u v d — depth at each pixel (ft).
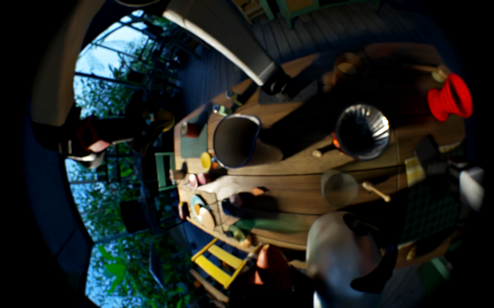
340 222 0.586
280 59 3.360
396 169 0.511
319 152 0.603
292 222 1.017
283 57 3.291
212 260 6.094
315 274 0.368
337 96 0.782
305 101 0.920
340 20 1.897
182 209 2.128
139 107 0.569
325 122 0.860
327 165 0.859
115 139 0.416
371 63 0.554
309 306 0.192
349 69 0.581
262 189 1.203
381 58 0.474
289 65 0.998
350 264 0.285
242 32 0.327
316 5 1.729
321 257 0.432
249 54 0.445
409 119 0.418
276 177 1.120
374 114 0.467
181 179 2.176
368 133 0.566
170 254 10.442
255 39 0.380
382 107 0.565
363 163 0.687
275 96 1.040
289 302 0.200
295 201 1.010
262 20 3.635
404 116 0.452
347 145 0.631
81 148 0.233
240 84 1.357
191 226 7.216
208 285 2.035
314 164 0.921
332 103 0.813
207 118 1.727
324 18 2.201
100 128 0.301
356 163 0.722
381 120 0.437
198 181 1.443
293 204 1.020
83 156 0.256
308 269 0.455
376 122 0.478
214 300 1.977
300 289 0.256
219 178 1.578
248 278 0.349
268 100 1.113
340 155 0.798
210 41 0.319
